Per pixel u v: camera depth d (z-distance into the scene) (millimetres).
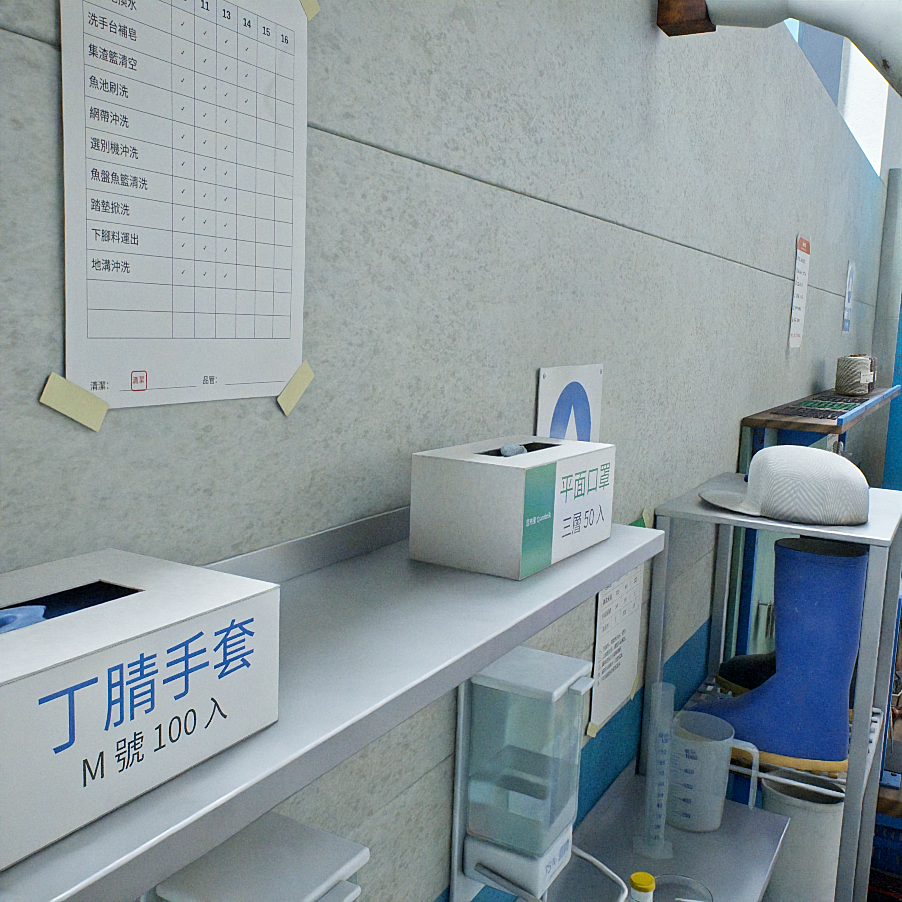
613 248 1271
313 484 735
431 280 861
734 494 1649
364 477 797
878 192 4084
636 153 1313
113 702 369
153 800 384
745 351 2058
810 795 1724
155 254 570
